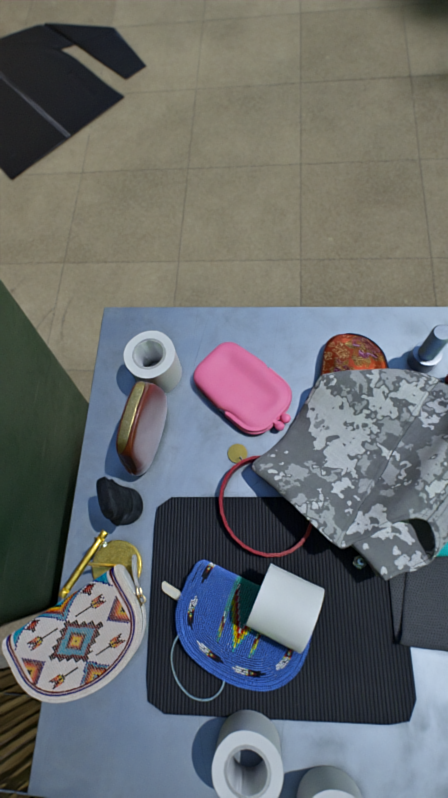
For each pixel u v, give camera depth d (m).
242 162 1.677
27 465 0.766
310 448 0.492
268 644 0.427
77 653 0.430
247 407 0.510
